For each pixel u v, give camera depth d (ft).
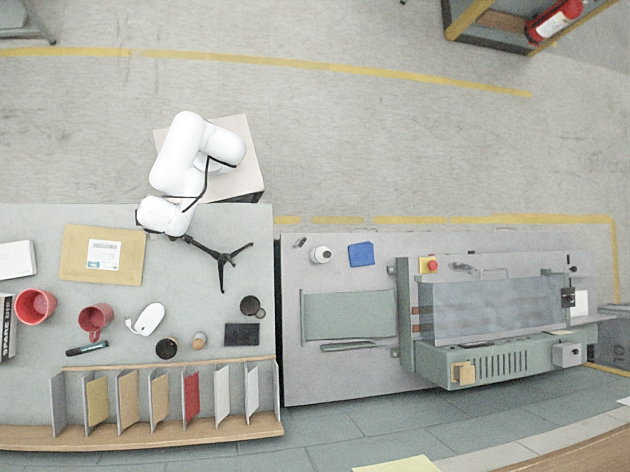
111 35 6.444
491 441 3.373
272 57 7.172
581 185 8.912
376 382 4.620
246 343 4.048
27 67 6.027
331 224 7.187
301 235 4.539
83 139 6.202
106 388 3.667
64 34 6.229
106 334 3.737
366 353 4.619
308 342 4.452
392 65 7.816
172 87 6.655
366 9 7.787
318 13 7.498
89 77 6.298
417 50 8.009
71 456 3.142
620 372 4.830
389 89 7.746
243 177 4.639
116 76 6.419
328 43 7.492
